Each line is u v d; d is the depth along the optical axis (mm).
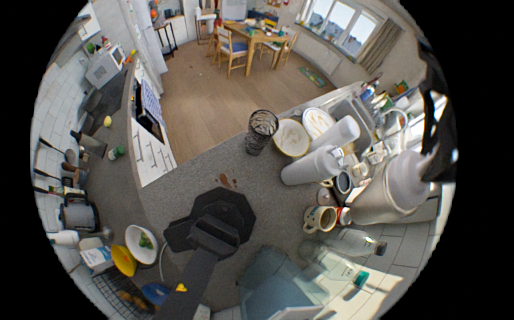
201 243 160
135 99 641
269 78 1884
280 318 54
